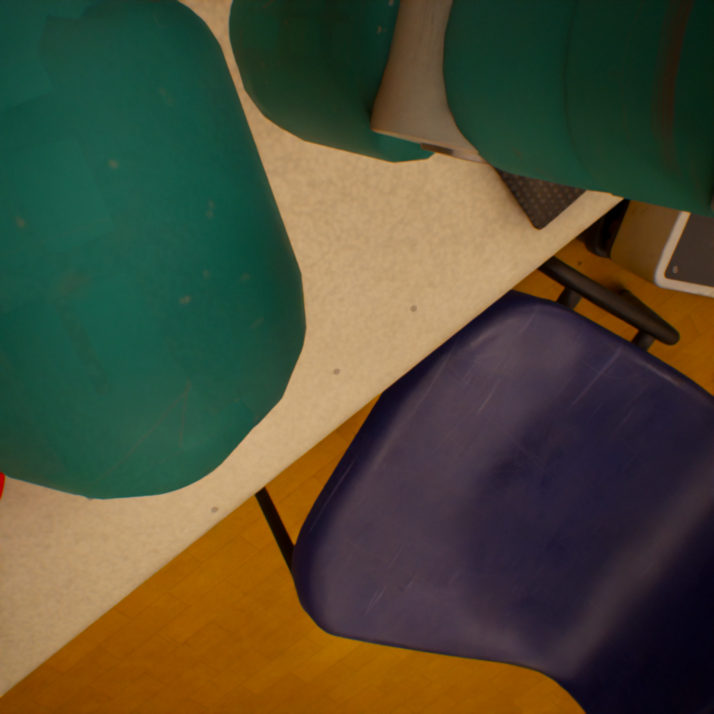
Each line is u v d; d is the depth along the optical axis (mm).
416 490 609
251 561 1193
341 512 605
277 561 1207
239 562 1188
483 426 594
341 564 623
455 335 551
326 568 622
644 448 667
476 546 669
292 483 1137
